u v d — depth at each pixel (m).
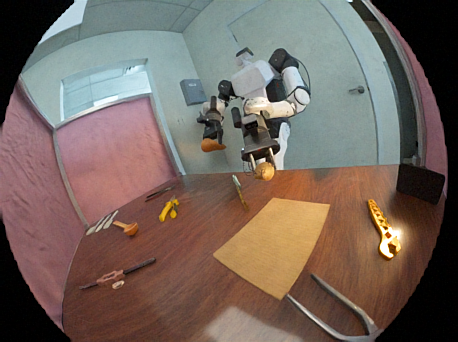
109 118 0.743
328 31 0.429
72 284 0.132
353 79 0.525
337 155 0.866
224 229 0.296
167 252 0.267
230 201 0.415
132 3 0.384
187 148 1.394
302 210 0.251
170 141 1.318
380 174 0.205
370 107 0.519
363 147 0.677
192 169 1.430
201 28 1.071
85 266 0.225
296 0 0.373
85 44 0.458
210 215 0.374
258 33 0.795
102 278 0.174
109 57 0.730
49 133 0.358
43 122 0.268
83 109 1.675
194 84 1.342
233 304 0.127
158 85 1.149
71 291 0.105
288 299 0.104
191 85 1.316
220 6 0.769
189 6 0.770
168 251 0.270
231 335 0.082
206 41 1.143
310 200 0.274
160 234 0.349
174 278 0.192
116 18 0.467
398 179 0.117
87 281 0.165
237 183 0.485
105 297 0.133
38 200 0.174
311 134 0.963
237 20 0.807
